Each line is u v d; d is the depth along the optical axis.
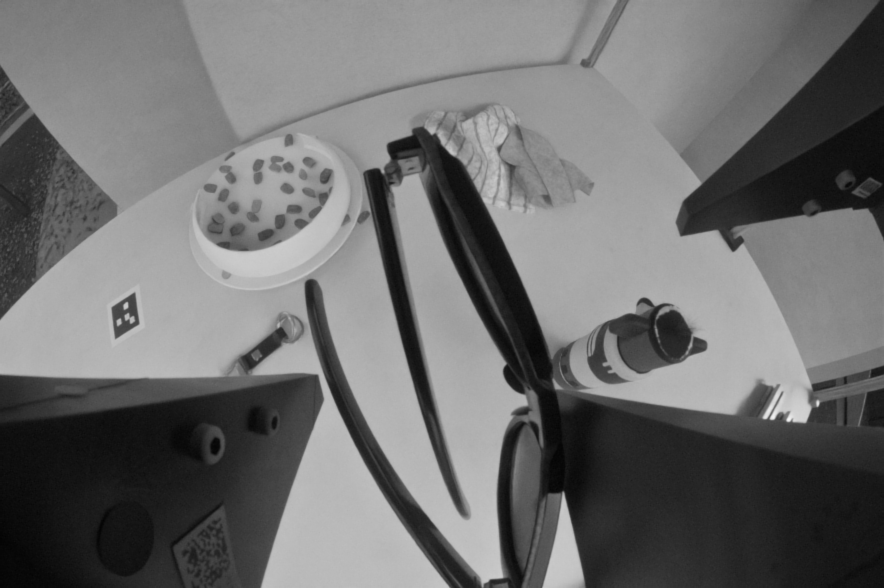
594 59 0.631
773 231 1.539
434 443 0.082
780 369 0.470
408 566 0.297
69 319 0.295
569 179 0.490
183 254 0.363
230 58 0.331
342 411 0.084
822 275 1.295
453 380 0.373
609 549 0.050
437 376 0.372
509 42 0.567
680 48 0.776
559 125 0.547
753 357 0.463
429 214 0.437
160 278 0.347
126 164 1.038
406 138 0.065
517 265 0.434
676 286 0.473
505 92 0.556
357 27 0.401
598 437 0.064
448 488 0.090
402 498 0.082
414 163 0.073
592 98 0.605
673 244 0.502
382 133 0.474
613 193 0.512
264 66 0.378
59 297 0.298
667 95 1.066
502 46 0.572
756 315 0.496
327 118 0.470
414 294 0.398
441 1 0.418
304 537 0.289
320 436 0.329
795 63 0.893
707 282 0.492
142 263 0.347
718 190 0.064
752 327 0.484
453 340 0.388
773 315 0.509
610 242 0.475
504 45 0.571
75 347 0.287
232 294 0.360
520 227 0.454
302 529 0.292
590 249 0.463
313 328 0.093
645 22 0.619
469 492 0.335
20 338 0.255
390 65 0.505
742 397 0.432
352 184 0.417
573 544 0.329
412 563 0.299
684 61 0.860
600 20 0.578
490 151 0.432
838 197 0.053
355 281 0.391
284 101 0.459
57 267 0.309
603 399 0.073
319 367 0.353
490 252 0.070
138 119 0.915
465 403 0.367
